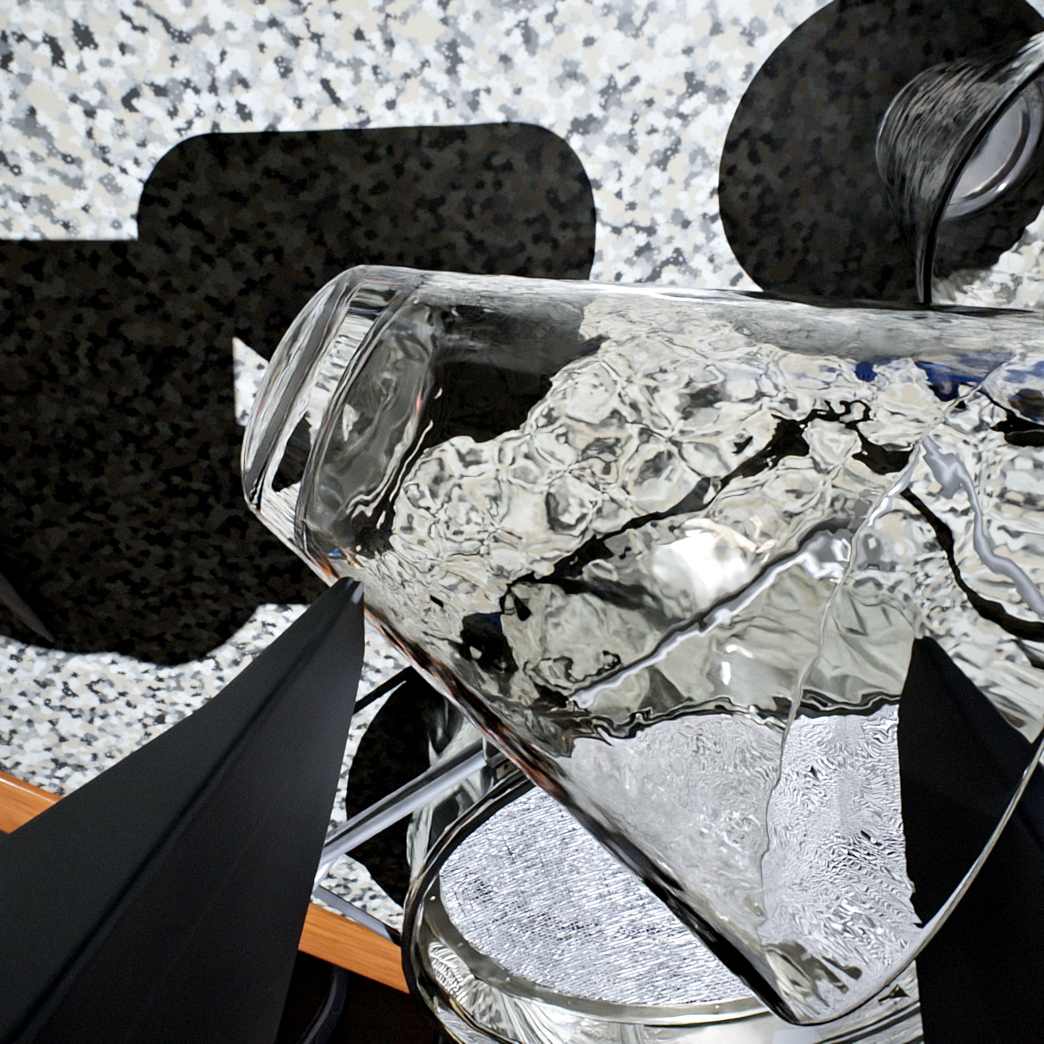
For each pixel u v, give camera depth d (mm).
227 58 248
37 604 340
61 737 376
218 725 86
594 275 286
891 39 255
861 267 290
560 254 282
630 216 277
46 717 369
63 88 250
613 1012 409
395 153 264
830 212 280
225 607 346
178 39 245
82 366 292
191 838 76
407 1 244
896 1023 382
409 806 308
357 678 116
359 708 377
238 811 84
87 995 64
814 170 273
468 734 323
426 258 280
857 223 282
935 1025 91
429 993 345
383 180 268
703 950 404
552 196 273
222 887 83
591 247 282
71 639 349
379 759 393
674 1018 413
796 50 256
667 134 265
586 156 267
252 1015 92
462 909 370
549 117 261
